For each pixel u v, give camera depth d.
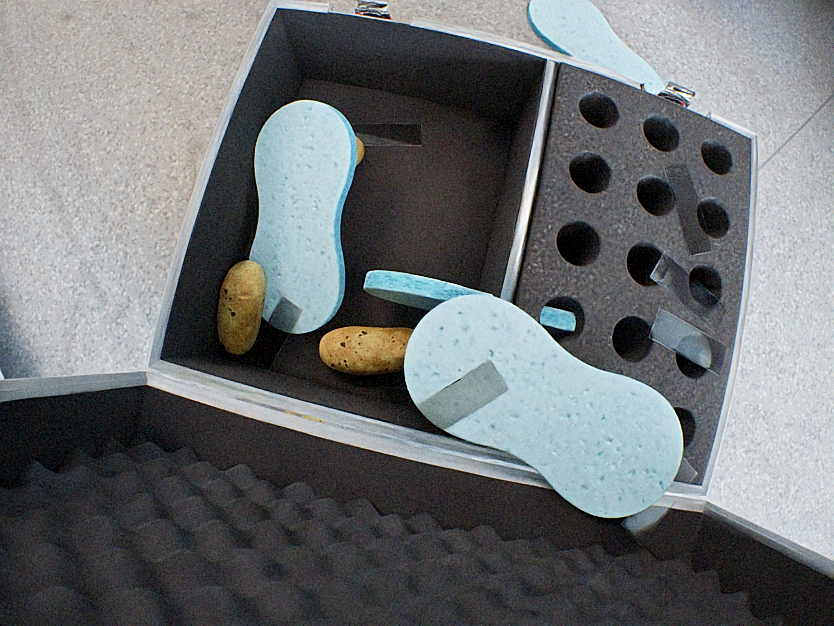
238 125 0.397
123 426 0.326
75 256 0.534
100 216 0.537
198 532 0.230
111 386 0.304
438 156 0.516
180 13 0.548
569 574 0.295
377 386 0.507
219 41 0.546
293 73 0.484
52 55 0.546
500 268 0.396
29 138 0.540
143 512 0.230
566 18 0.534
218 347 0.498
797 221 0.543
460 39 0.388
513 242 0.377
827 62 0.556
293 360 0.507
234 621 0.163
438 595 0.220
